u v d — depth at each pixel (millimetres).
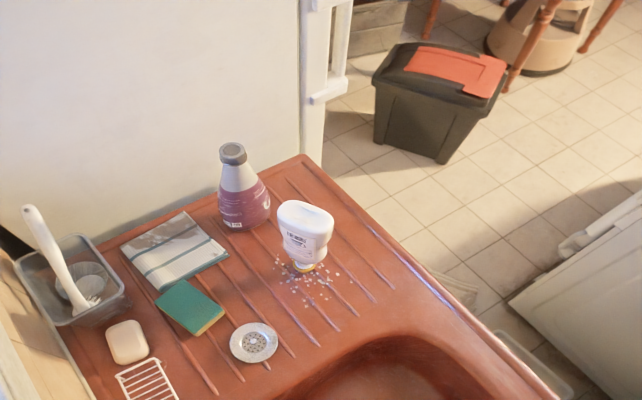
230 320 870
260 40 815
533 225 1951
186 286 865
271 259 942
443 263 1842
